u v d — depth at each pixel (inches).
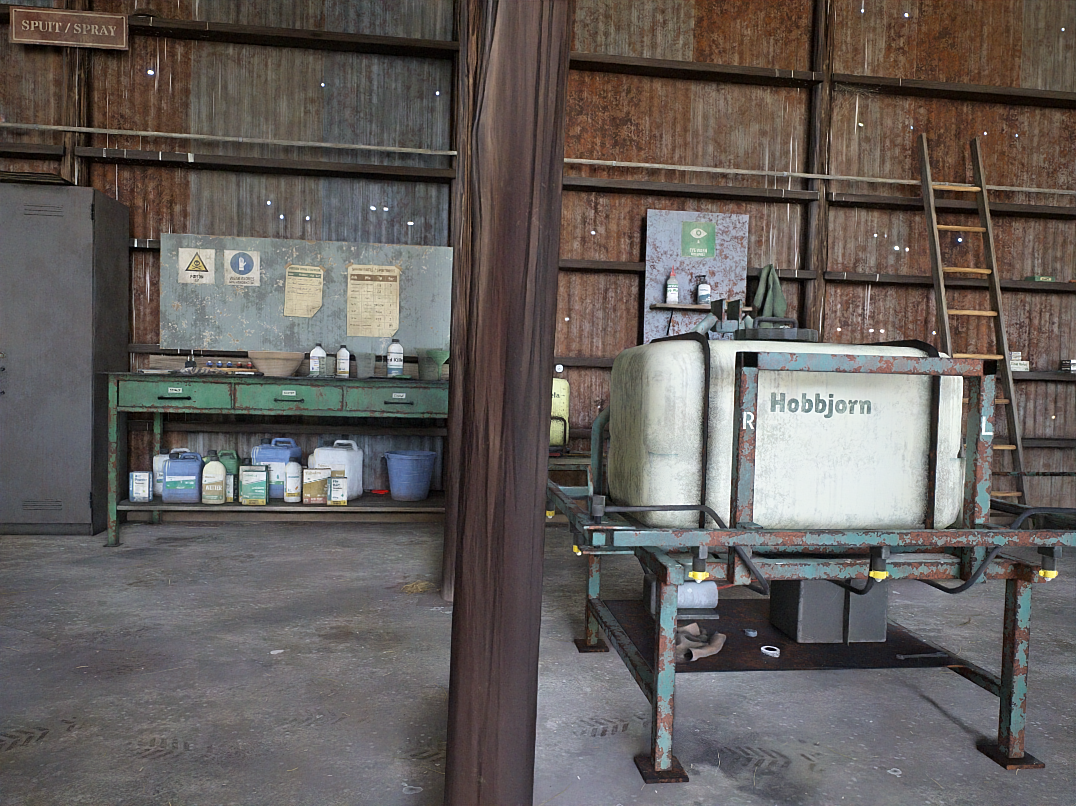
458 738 46.81
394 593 120.84
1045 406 206.86
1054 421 207.30
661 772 66.43
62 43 167.38
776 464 74.40
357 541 158.13
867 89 194.41
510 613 46.39
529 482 46.50
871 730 76.80
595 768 67.74
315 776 65.10
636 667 74.18
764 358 64.61
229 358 173.43
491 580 46.13
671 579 64.39
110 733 71.80
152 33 173.48
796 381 74.15
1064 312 206.43
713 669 73.57
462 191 115.92
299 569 134.13
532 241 45.78
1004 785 66.73
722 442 73.48
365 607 113.11
